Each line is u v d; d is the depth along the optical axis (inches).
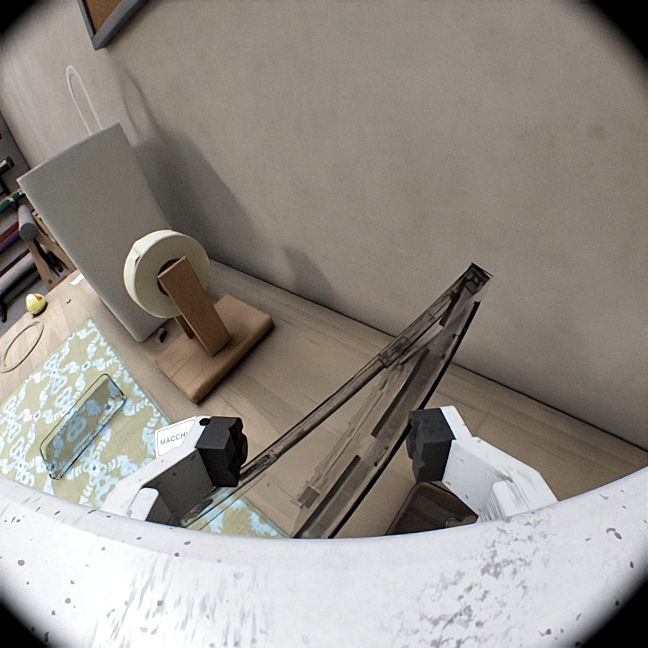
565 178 5.27
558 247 6.48
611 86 3.23
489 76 4.86
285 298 17.28
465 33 4.44
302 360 14.10
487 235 7.79
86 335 18.48
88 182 11.10
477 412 10.75
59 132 27.80
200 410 13.06
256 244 16.49
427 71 5.63
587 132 4.25
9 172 85.72
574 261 6.36
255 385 13.57
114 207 12.66
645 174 3.79
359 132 8.08
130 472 11.17
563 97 4.13
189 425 12.48
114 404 13.91
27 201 98.08
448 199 7.87
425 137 6.98
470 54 4.74
